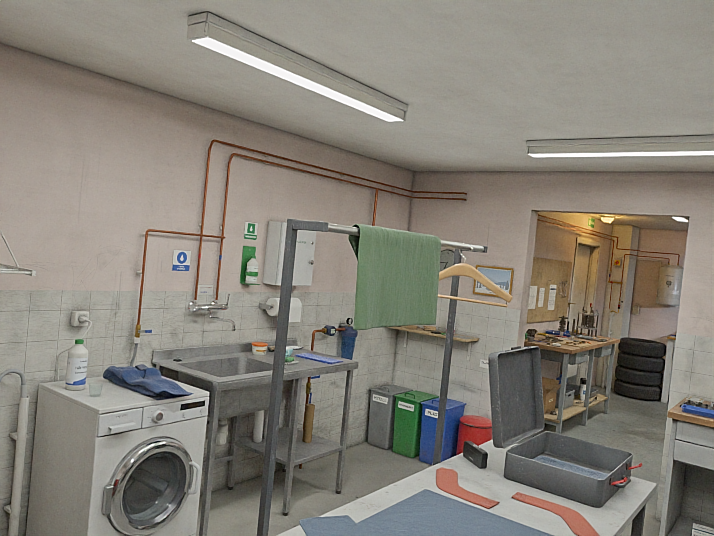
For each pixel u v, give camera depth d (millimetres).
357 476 4445
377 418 5165
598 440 6051
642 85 2396
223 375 3747
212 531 3401
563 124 3163
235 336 3965
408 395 5092
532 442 2785
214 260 3769
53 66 2890
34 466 2940
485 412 4974
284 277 1786
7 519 2919
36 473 2926
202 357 3708
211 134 3661
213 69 2781
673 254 8889
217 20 2096
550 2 1733
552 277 7108
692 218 4130
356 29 2098
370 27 2066
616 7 1723
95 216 3127
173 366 3381
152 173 3367
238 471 4101
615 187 4437
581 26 1881
